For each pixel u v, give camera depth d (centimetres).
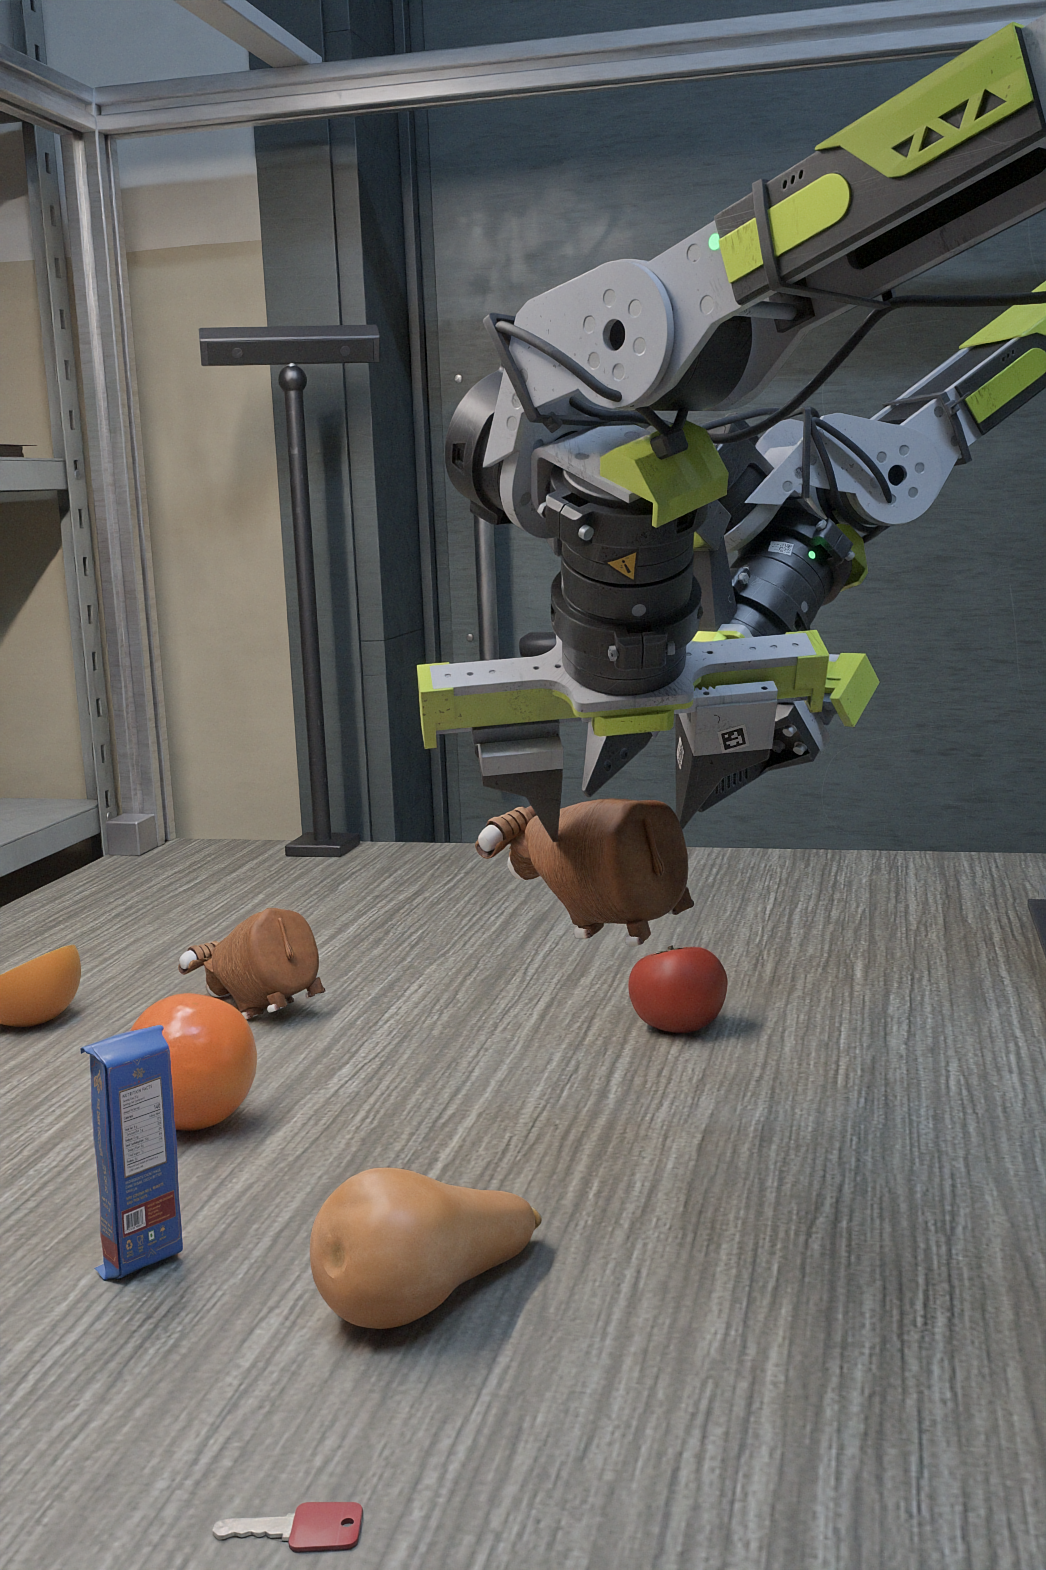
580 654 65.6
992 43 44.9
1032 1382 59.5
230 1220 75.4
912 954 112.9
